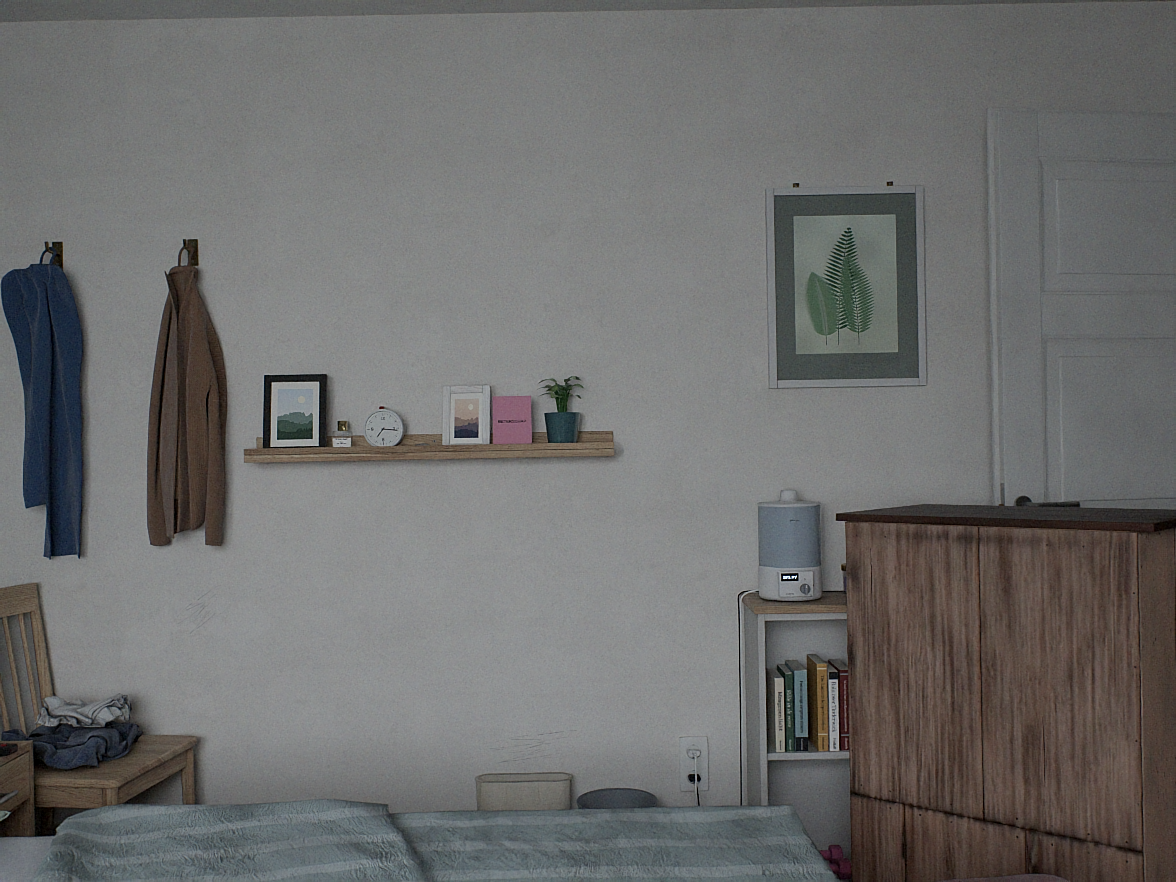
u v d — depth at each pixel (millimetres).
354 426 3241
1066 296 3076
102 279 3239
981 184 3243
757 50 3241
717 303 3242
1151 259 3125
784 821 2038
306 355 3241
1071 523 2263
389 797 3244
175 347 3095
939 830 2455
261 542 3242
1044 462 3065
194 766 3243
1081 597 2246
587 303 3242
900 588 2509
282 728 3243
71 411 3157
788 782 3223
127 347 3240
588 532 3243
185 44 3238
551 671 3244
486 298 3241
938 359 3243
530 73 3240
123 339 3240
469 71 3240
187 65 3238
